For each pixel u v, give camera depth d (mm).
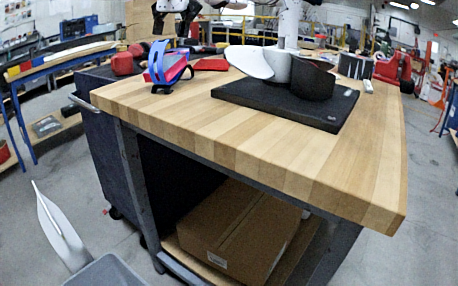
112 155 945
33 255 1010
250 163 351
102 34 4200
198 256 940
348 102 491
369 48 5507
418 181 1665
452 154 2063
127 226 1323
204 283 869
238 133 394
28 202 1374
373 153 349
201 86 605
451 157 2003
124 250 1173
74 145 2091
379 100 594
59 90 3796
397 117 494
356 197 267
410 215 1342
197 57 1069
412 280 906
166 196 1070
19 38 2970
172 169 1047
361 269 1051
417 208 1390
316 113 425
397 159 334
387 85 774
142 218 847
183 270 918
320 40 1401
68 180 1640
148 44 1071
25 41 3253
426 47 8994
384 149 361
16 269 886
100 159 1068
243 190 1110
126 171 751
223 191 1102
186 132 409
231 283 853
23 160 1831
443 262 934
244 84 558
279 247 835
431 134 2510
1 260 892
